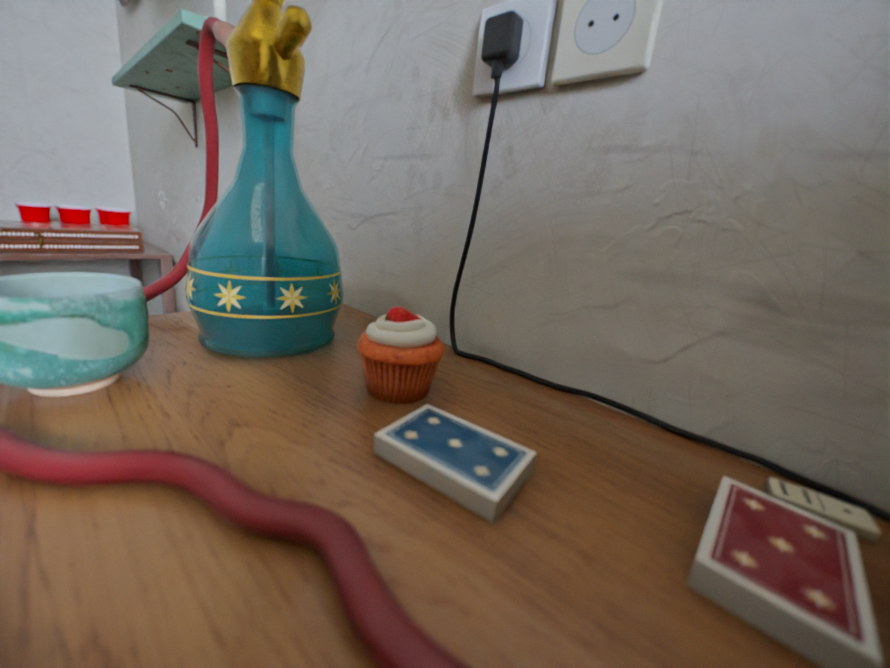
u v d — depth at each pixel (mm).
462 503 209
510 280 425
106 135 1610
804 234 260
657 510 220
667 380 330
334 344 435
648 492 235
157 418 260
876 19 227
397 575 165
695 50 288
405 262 539
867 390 249
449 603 155
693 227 303
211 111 497
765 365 283
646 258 329
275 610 146
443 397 333
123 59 1549
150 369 329
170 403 280
